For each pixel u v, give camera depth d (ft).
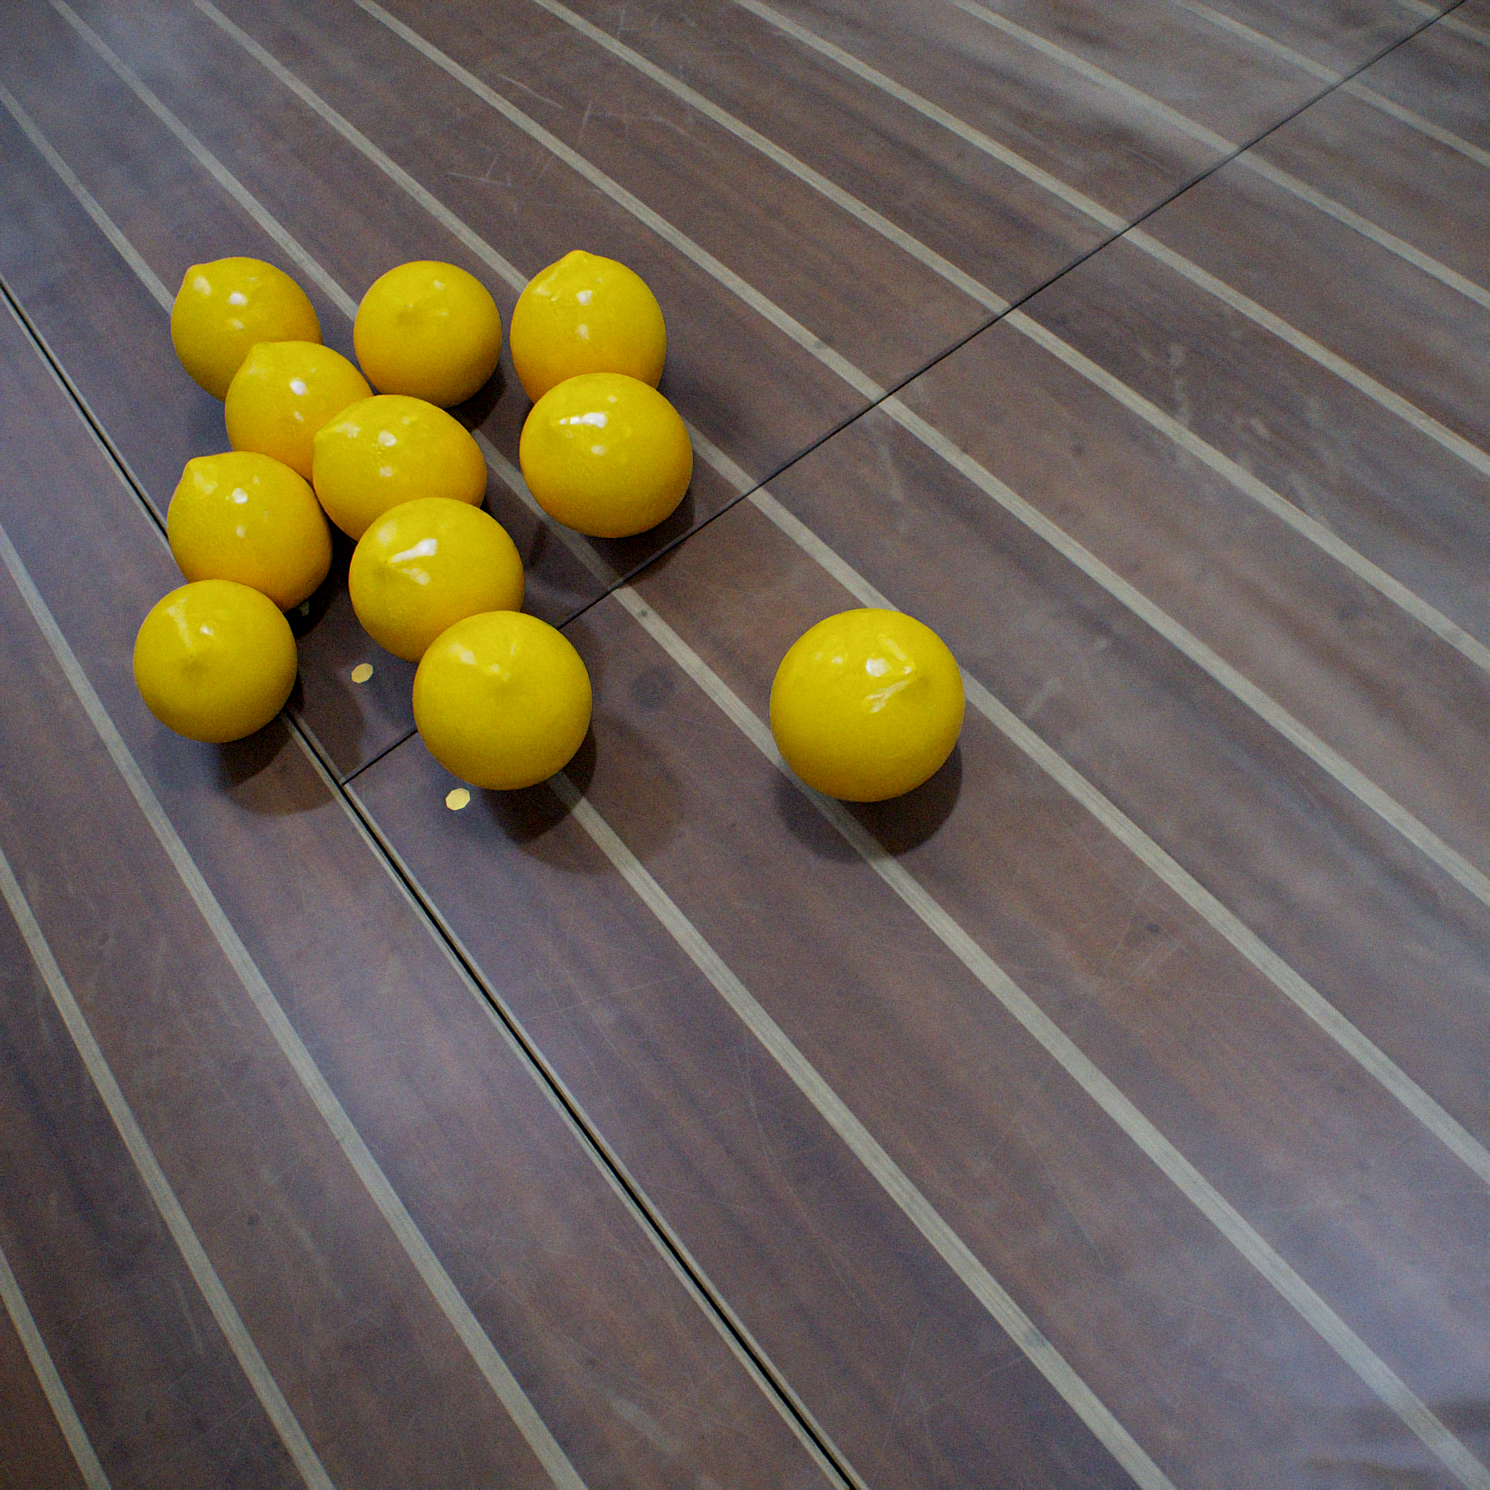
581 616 2.356
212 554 2.338
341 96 3.217
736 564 2.341
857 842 2.064
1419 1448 1.553
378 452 2.326
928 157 2.705
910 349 2.482
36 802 2.417
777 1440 1.706
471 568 2.186
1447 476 2.144
